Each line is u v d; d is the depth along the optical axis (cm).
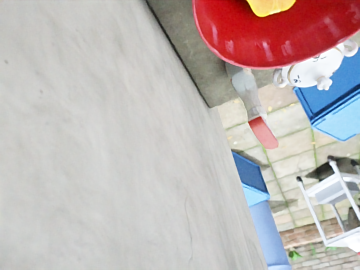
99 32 28.6
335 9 48.6
